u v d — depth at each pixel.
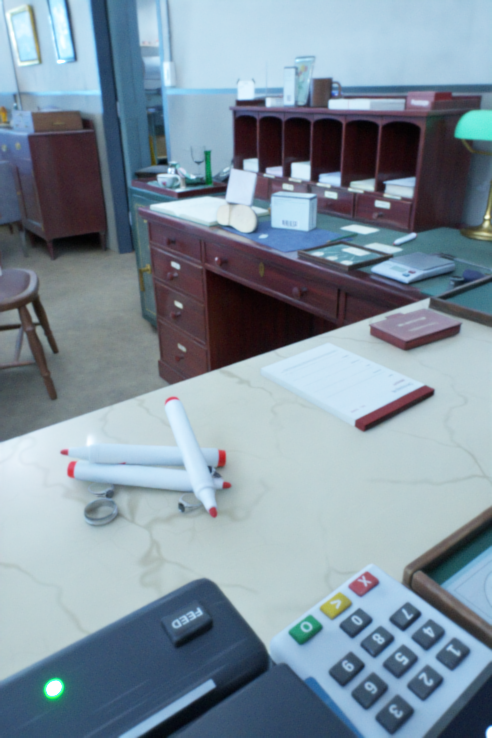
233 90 2.727
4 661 0.306
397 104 1.814
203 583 0.222
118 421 0.525
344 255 1.506
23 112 4.023
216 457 0.450
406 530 0.390
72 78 4.238
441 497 0.421
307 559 0.368
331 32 2.151
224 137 2.894
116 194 4.243
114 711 0.177
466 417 0.520
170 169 2.745
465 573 0.344
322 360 0.617
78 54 4.033
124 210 4.327
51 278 3.906
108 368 2.630
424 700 0.242
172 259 2.139
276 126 2.226
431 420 0.517
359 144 1.895
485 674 0.252
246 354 2.225
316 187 2.002
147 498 0.426
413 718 0.236
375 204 1.809
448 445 0.481
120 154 4.151
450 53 1.793
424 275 1.315
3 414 2.273
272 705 0.175
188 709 0.179
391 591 0.295
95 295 3.566
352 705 0.241
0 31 5.270
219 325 2.089
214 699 0.184
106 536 0.391
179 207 2.093
